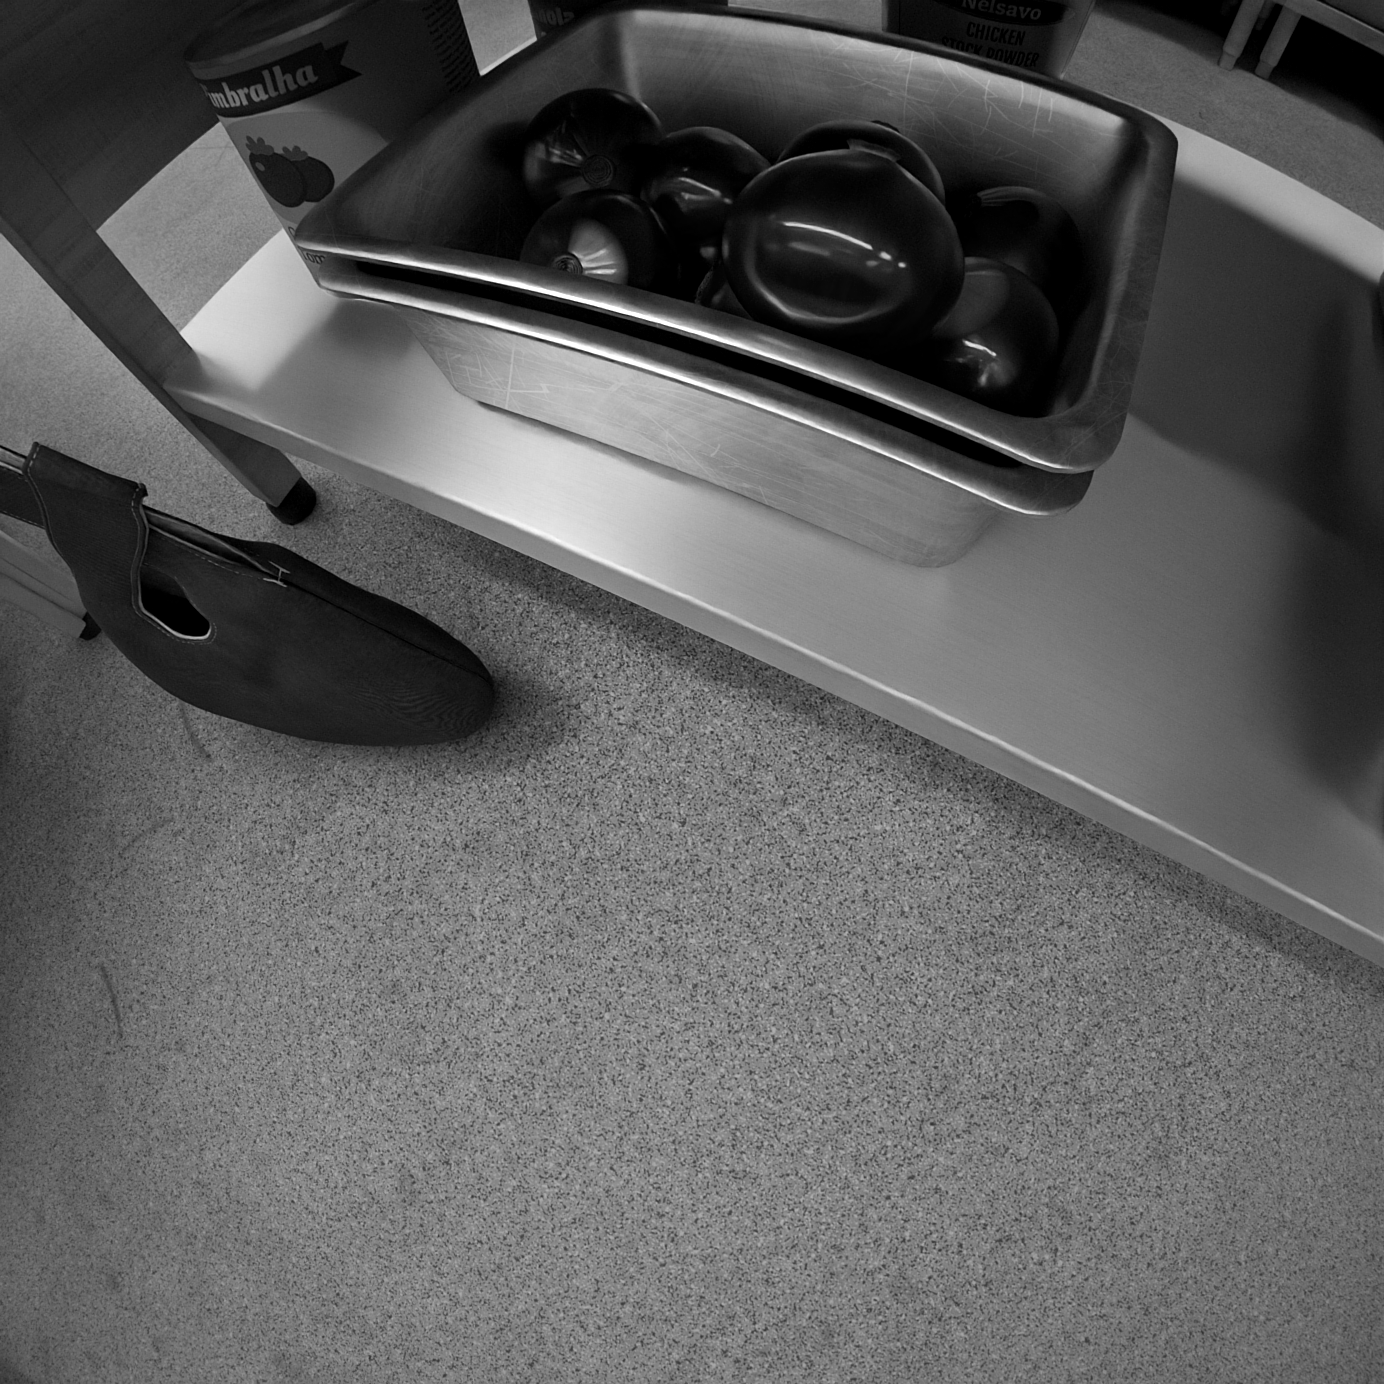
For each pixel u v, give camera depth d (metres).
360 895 0.464
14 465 0.203
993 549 0.300
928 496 0.233
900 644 0.288
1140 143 0.233
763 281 0.178
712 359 0.221
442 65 0.274
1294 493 0.304
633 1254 0.382
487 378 0.300
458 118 0.254
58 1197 0.386
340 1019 0.437
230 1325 0.358
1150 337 0.340
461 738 0.497
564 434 0.331
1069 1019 0.414
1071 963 0.426
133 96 0.268
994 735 0.274
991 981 0.426
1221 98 0.792
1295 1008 0.399
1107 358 0.181
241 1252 0.379
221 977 0.448
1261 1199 0.357
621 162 0.280
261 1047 0.431
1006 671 0.282
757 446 0.257
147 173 0.309
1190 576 0.291
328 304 0.382
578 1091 0.418
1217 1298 0.336
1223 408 0.323
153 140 0.299
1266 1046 0.393
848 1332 0.357
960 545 0.264
